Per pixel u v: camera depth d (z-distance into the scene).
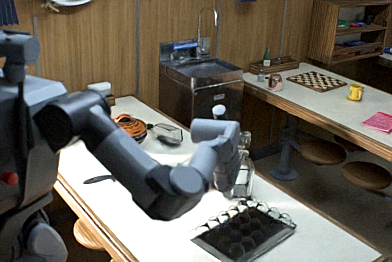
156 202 1.080
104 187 1.958
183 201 1.045
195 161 1.148
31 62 1.146
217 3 3.054
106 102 1.112
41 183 1.208
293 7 3.467
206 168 1.135
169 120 2.593
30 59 1.140
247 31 3.292
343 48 3.622
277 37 3.484
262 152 3.861
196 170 1.117
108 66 2.766
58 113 1.004
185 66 2.976
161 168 1.045
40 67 2.525
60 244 1.371
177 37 2.972
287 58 3.593
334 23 3.450
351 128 2.608
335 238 1.712
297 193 3.408
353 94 2.983
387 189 3.501
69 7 2.496
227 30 3.185
